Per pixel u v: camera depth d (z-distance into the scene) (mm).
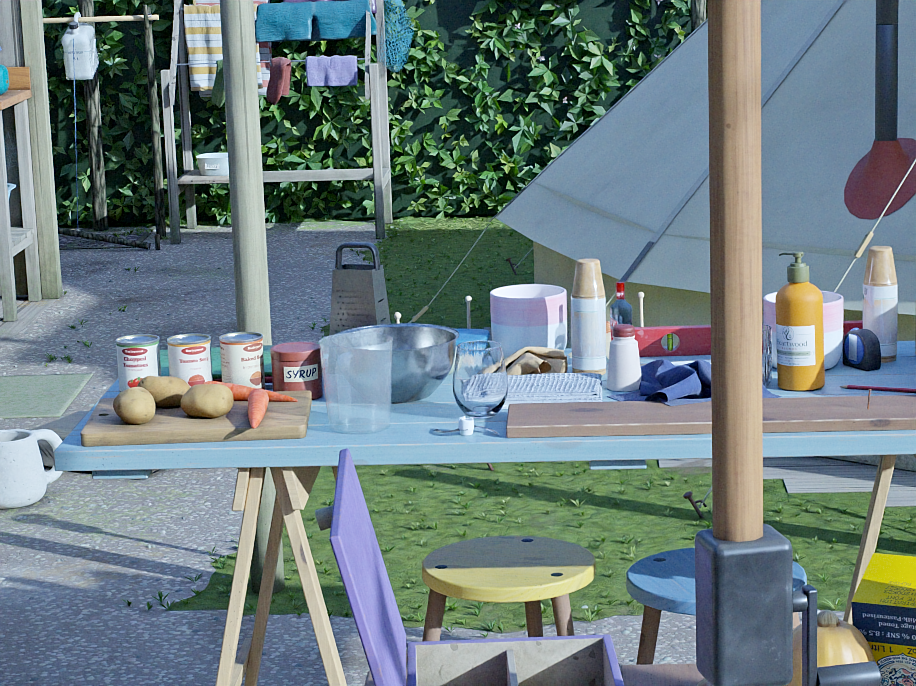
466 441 3500
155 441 3547
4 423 6942
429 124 10764
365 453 3503
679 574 3829
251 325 5067
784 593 1566
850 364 3919
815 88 6482
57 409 7078
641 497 5887
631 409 3586
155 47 10688
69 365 7748
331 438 3548
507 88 10698
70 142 10850
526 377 3842
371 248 3963
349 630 4928
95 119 10610
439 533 5628
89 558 5520
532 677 2403
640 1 10523
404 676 2258
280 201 10859
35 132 8862
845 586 5110
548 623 4927
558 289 4092
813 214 6176
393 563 5396
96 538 5687
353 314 4048
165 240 10380
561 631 3846
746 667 1571
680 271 6276
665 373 3719
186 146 10613
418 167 10763
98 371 7637
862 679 1610
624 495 5911
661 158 6857
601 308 3900
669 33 10595
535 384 3801
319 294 8906
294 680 4633
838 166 6255
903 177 6084
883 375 3849
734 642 1565
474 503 5885
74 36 10147
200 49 10294
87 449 3532
